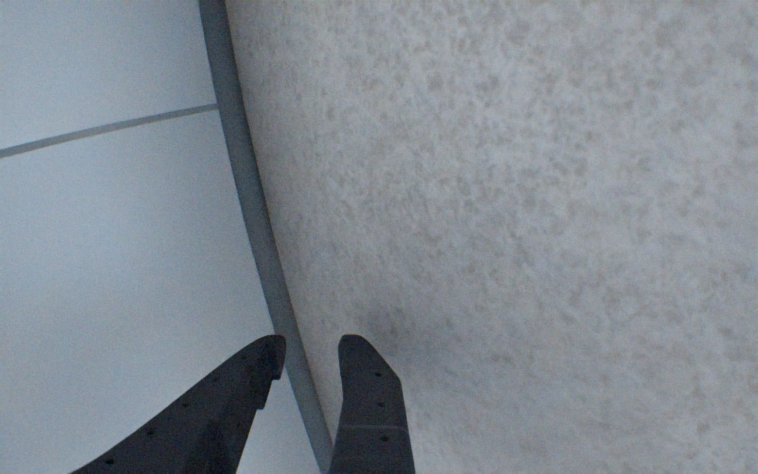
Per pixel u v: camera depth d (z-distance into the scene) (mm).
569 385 82
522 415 93
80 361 105
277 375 113
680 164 57
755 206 51
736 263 55
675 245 61
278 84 118
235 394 90
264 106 126
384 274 110
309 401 169
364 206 108
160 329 121
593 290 73
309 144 116
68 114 99
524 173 75
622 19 56
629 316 69
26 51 89
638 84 58
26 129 92
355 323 127
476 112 78
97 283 108
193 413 82
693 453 66
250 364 100
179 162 123
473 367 99
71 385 103
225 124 139
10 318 91
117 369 112
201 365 131
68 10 95
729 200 54
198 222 128
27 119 92
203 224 130
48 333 99
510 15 68
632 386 72
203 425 79
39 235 96
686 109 54
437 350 105
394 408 87
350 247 117
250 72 126
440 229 93
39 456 95
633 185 63
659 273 64
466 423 106
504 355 91
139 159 114
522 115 72
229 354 138
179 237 124
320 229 124
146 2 110
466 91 78
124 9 106
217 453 82
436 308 101
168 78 118
